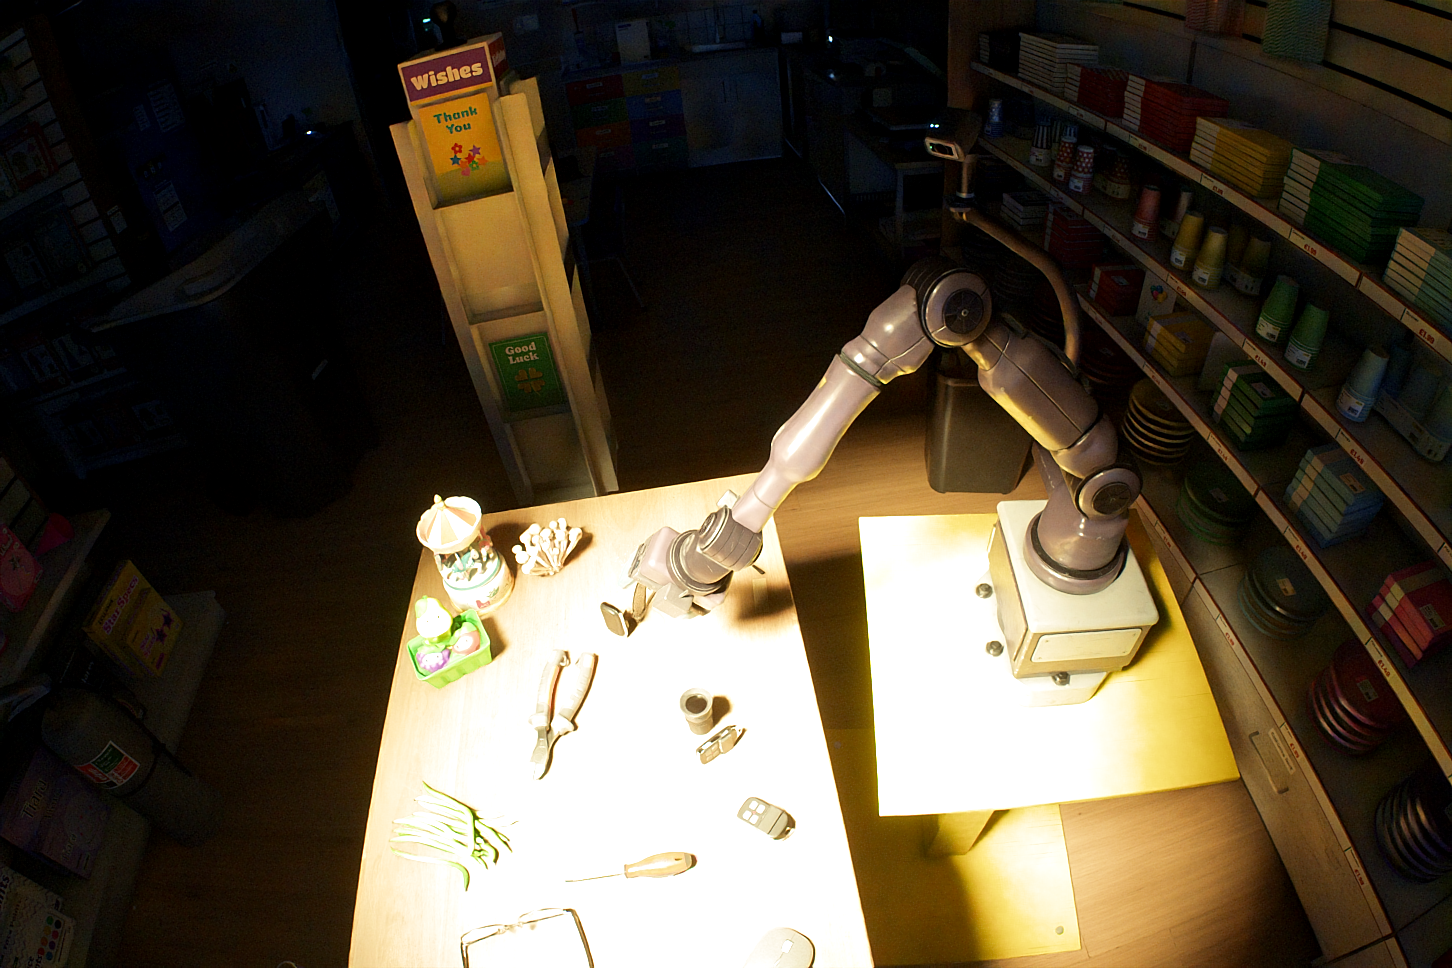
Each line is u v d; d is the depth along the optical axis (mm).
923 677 901
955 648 927
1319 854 1047
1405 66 878
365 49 7471
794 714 842
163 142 4402
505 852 733
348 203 5041
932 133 870
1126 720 797
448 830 747
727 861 712
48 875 1356
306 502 2581
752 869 701
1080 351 829
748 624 954
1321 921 1005
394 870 725
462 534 943
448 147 1090
